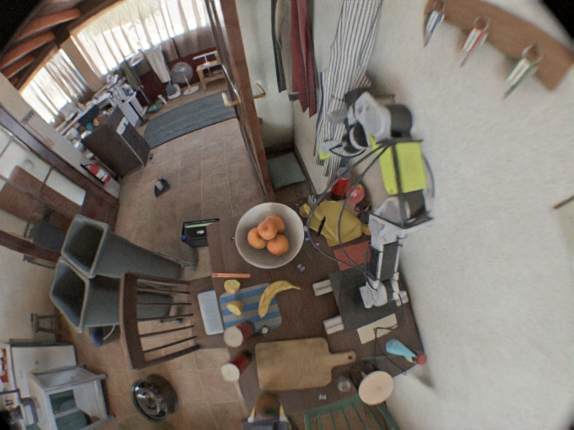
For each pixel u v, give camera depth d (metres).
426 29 0.156
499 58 0.088
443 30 0.142
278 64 0.767
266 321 0.560
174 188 1.704
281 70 0.805
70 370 0.732
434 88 0.244
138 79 2.015
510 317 0.182
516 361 0.144
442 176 0.326
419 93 0.289
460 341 0.322
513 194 0.166
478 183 0.236
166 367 1.067
